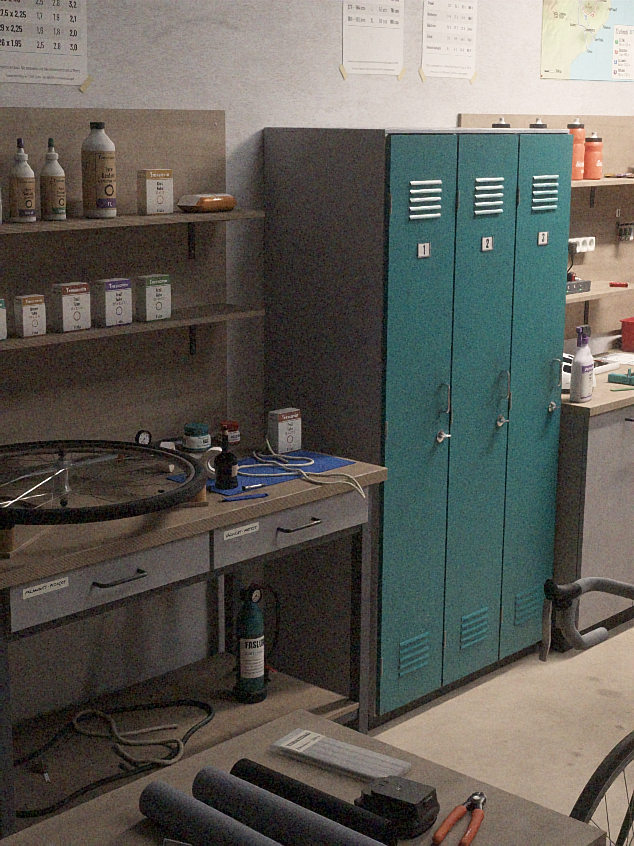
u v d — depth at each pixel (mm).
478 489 4392
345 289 4012
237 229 4125
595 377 5166
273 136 4114
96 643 3968
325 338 4096
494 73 4935
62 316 3489
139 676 4113
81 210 3671
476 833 1942
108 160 3543
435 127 4675
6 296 3539
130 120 3745
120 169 3745
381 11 4442
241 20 4008
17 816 3263
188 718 3807
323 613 4282
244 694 3900
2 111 3446
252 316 3947
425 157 3940
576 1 5239
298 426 3950
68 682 3914
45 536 3155
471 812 2001
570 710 4404
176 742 3618
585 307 5587
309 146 4022
